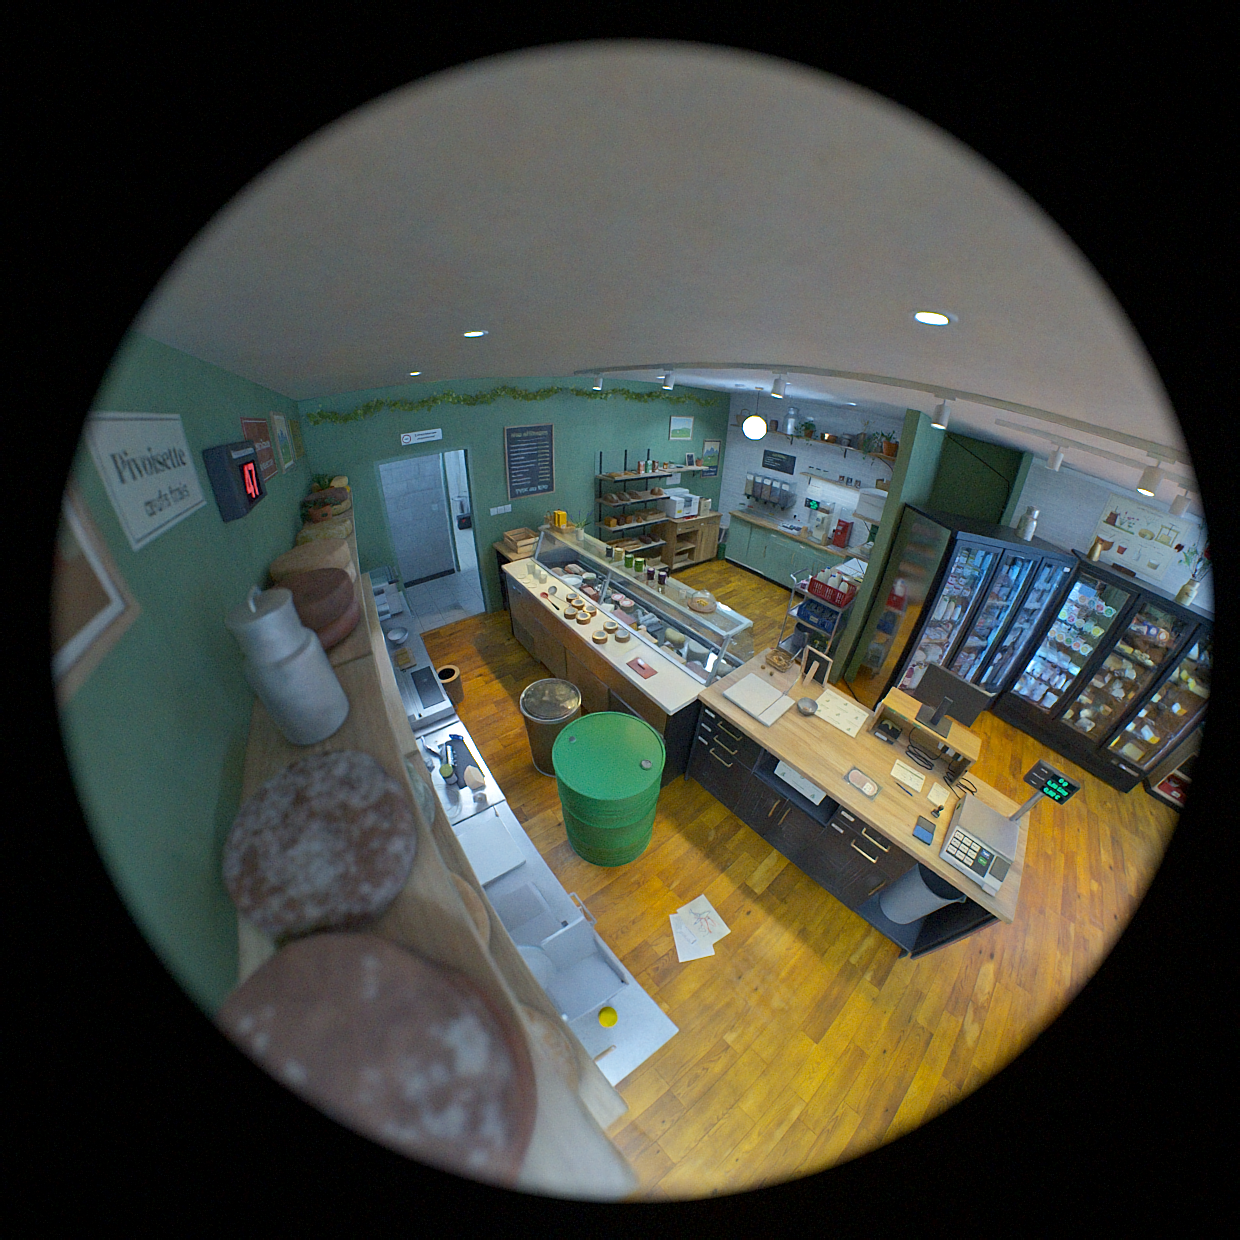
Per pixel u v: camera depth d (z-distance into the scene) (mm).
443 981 242
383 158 195
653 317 1014
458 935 381
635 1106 986
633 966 1603
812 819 1827
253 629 476
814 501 5015
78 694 197
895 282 436
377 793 480
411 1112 143
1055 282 246
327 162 176
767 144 203
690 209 348
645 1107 982
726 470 6206
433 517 5012
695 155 235
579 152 235
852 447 4372
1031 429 1296
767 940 1704
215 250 234
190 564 520
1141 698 1879
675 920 1842
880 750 1853
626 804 1727
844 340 924
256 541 986
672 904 1931
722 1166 748
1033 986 1102
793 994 1416
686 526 5459
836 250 390
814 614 3518
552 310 927
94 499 256
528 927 1063
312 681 584
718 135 201
